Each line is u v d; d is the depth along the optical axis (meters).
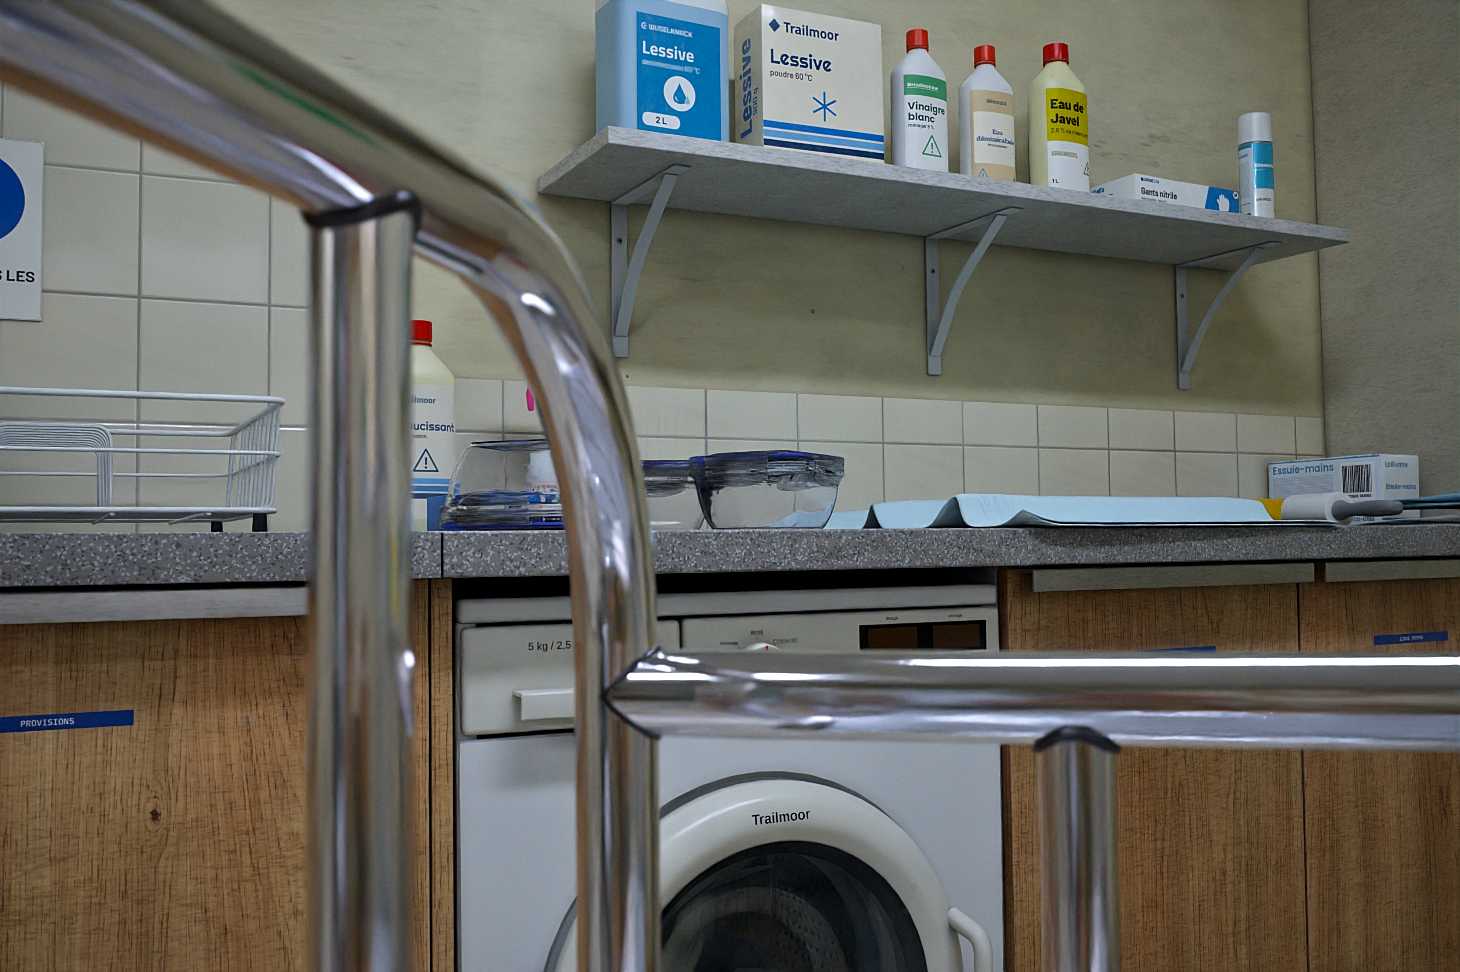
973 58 2.242
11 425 1.188
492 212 0.237
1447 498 2.000
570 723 1.264
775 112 1.874
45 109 1.606
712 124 1.814
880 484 2.109
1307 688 0.273
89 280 1.619
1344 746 0.275
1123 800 1.553
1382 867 1.743
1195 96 2.466
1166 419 2.384
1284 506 2.066
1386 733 0.270
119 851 1.084
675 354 1.971
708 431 1.981
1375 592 1.762
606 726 0.310
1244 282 2.498
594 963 0.307
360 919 0.199
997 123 2.064
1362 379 2.500
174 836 1.103
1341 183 2.544
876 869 1.362
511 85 1.879
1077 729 0.284
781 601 1.373
